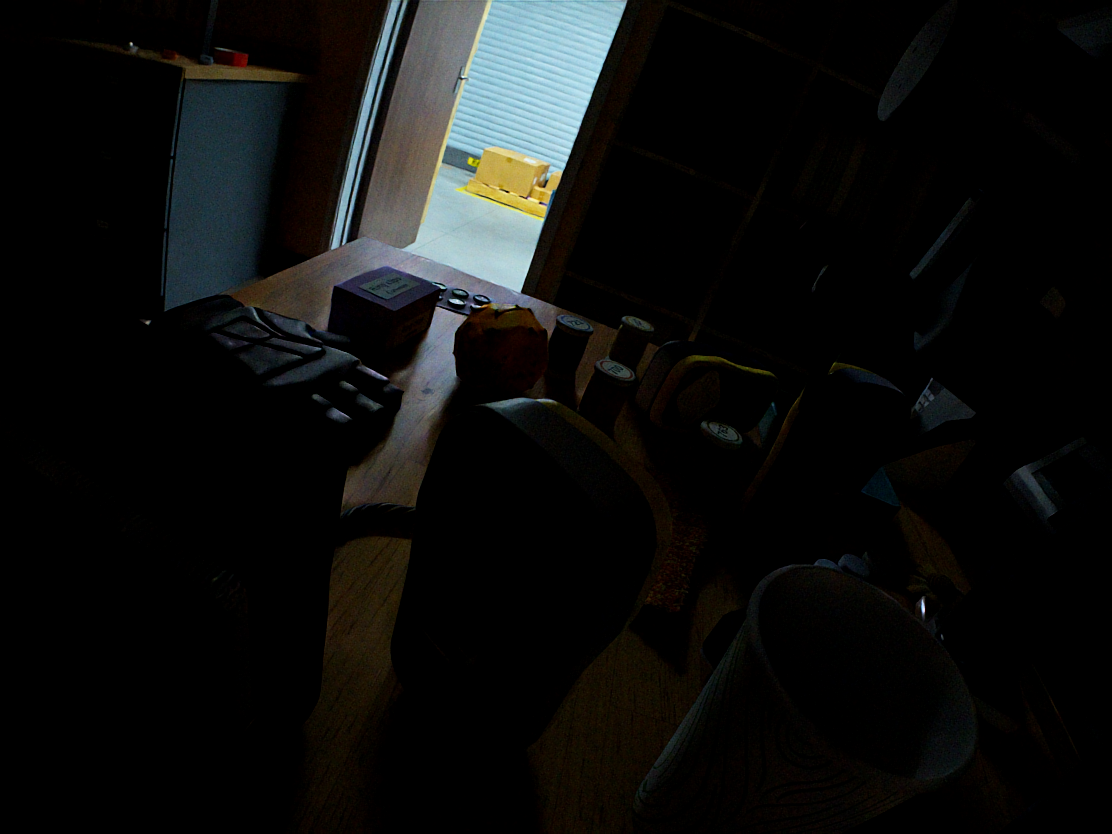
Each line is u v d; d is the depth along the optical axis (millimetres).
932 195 1916
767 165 1755
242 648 105
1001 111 184
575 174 2223
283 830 156
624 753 225
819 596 188
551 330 570
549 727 205
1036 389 179
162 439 113
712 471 401
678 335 2300
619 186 2025
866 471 342
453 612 158
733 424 506
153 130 1570
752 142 1849
